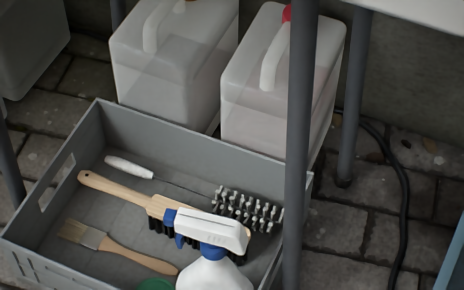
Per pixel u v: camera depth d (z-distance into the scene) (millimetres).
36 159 1234
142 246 1130
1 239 1003
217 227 841
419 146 1256
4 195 1190
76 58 1373
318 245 1141
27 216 1061
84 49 1388
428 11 418
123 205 1174
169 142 1162
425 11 419
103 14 1380
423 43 1118
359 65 985
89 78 1343
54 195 1122
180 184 1199
